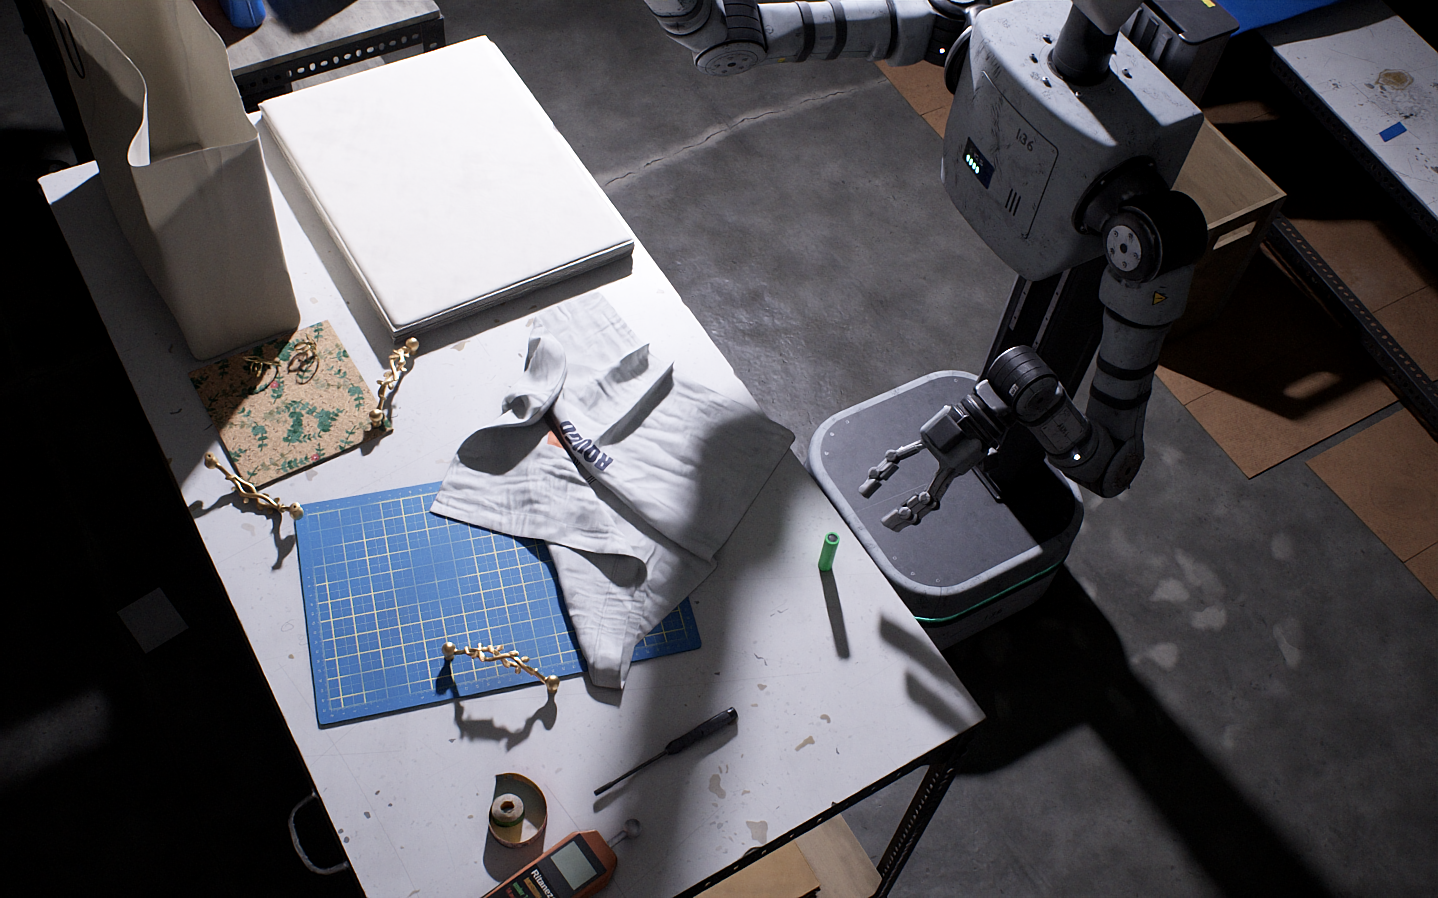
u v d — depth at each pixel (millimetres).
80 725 2444
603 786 1569
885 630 1724
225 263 1753
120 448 2768
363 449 1804
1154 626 2754
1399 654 2769
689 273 3163
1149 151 1742
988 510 2555
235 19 2148
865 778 1613
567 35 3581
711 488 1816
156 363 1850
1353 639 2779
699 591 1731
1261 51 3105
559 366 1861
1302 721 2666
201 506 1735
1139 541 2864
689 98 3490
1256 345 3192
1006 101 1795
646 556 1747
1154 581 2813
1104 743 2602
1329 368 3172
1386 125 2953
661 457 1835
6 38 3389
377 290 1914
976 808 2508
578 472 1796
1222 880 2474
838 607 1736
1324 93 2994
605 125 3408
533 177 2061
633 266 2022
